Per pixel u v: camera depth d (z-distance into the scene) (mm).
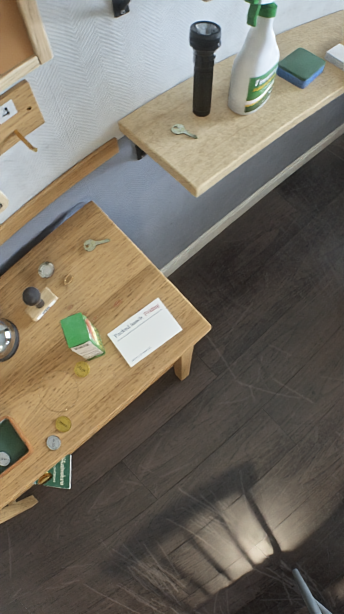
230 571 1269
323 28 729
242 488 1354
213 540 1305
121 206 909
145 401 1440
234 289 1540
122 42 494
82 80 511
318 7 702
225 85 667
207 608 1226
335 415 1412
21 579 1253
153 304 696
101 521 1328
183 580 1262
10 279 715
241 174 1286
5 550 1286
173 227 1240
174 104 655
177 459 1386
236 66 544
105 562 1283
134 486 1362
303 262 1564
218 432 1409
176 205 1125
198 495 1351
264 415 1421
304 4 664
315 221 1609
